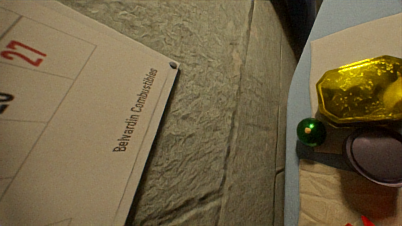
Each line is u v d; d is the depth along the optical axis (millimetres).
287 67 528
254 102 276
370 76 161
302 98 289
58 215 72
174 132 132
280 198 363
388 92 147
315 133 197
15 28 66
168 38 134
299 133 214
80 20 84
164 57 126
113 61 95
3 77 63
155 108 116
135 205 103
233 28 231
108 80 92
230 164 199
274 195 329
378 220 172
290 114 293
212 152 171
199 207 151
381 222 170
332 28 303
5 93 63
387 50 227
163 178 121
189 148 145
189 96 149
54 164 72
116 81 96
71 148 77
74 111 79
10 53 64
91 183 83
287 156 268
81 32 84
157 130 120
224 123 195
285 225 232
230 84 213
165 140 125
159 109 119
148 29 119
